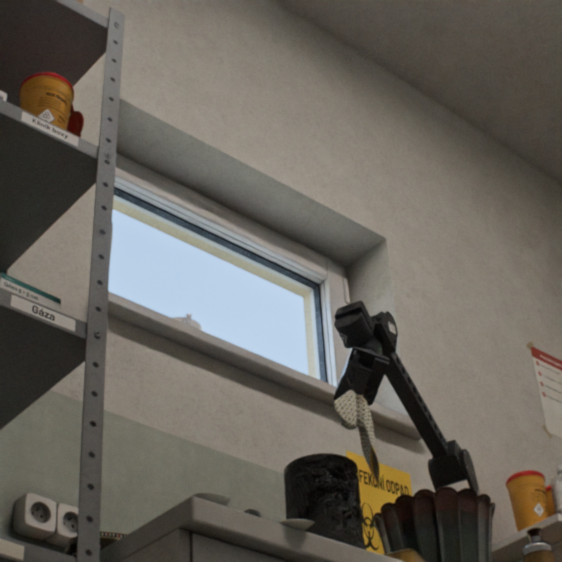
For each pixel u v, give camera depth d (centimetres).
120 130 287.3
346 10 355.6
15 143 191.7
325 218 318.6
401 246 329.9
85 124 265.5
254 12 339.4
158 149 293.5
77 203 251.3
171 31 306.4
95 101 271.8
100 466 164.3
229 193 308.4
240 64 320.7
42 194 202.3
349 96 351.9
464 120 396.7
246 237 308.1
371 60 372.9
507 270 365.0
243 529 151.8
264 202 312.1
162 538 150.6
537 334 358.3
